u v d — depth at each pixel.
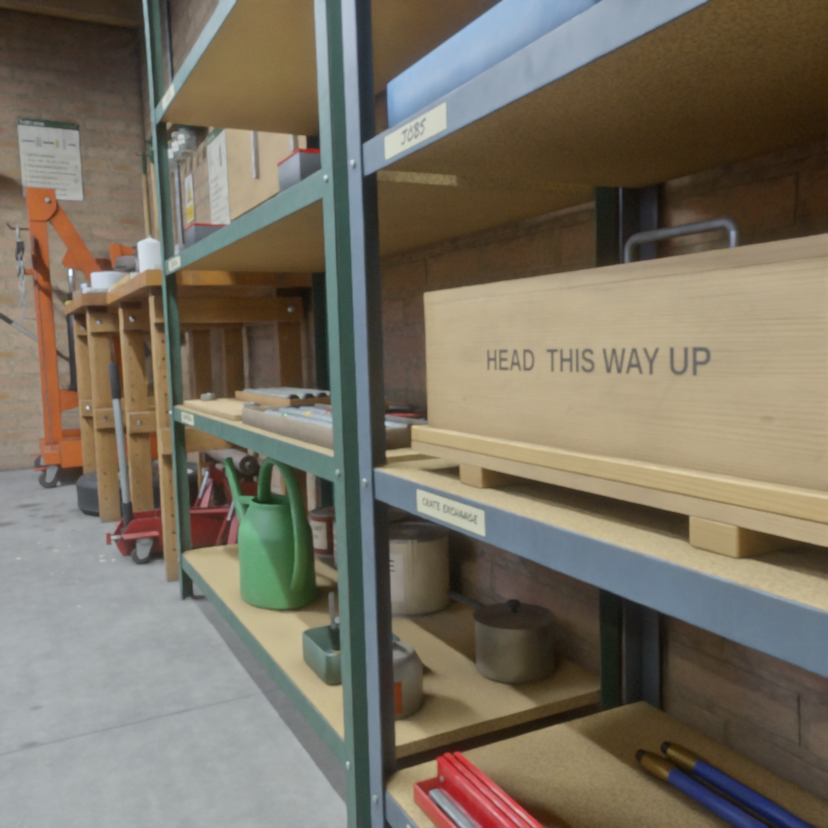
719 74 0.632
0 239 4.405
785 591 0.448
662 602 0.516
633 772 0.978
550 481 0.678
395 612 1.548
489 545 1.547
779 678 0.974
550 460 0.676
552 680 1.241
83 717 1.439
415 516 1.831
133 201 4.693
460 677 1.261
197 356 3.160
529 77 0.606
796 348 0.480
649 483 0.575
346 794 1.060
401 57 1.598
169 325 2.047
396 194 1.086
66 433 4.474
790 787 0.941
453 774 0.883
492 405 0.774
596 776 0.971
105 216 4.631
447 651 1.368
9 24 4.365
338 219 0.969
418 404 1.779
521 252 1.389
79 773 1.251
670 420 0.572
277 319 2.302
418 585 1.538
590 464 0.630
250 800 1.158
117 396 2.464
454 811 0.879
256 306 2.273
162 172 2.016
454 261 1.597
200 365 3.168
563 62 0.569
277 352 2.349
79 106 4.537
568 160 0.913
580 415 0.659
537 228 1.346
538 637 1.229
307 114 1.969
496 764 1.003
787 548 0.533
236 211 2.956
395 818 0.928
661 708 1.156
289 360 2.355
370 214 0.931
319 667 1.267
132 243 4.703
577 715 1.334
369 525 0.931
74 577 2.328
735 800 0.917
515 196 1.130
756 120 0.773
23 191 4.433
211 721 1.404
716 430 0.536
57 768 1.269
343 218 0.972
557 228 1.298
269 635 1.470
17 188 4.426
